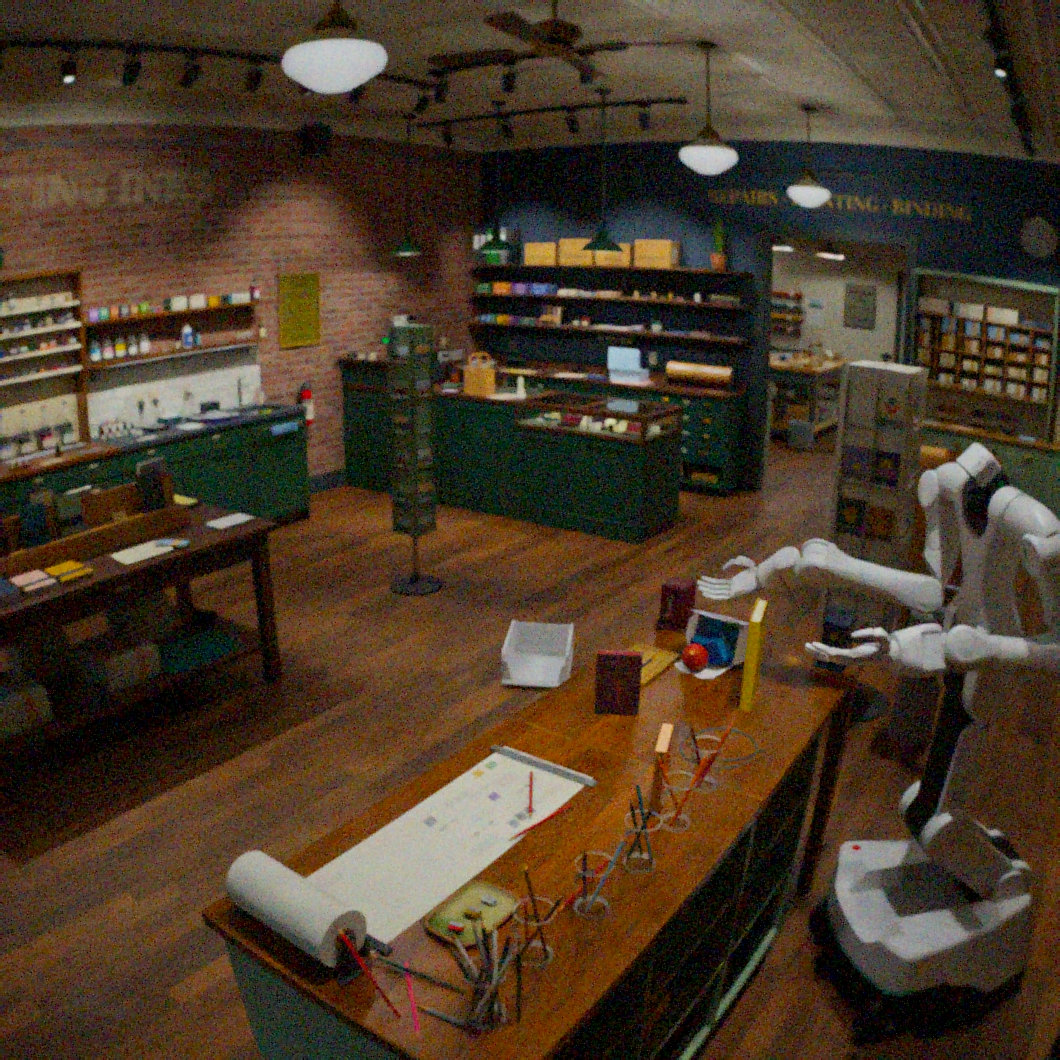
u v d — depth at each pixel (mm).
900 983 1913
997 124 5024
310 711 3920
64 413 5279
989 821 2996
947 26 3183
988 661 1604
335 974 1254
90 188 5115
